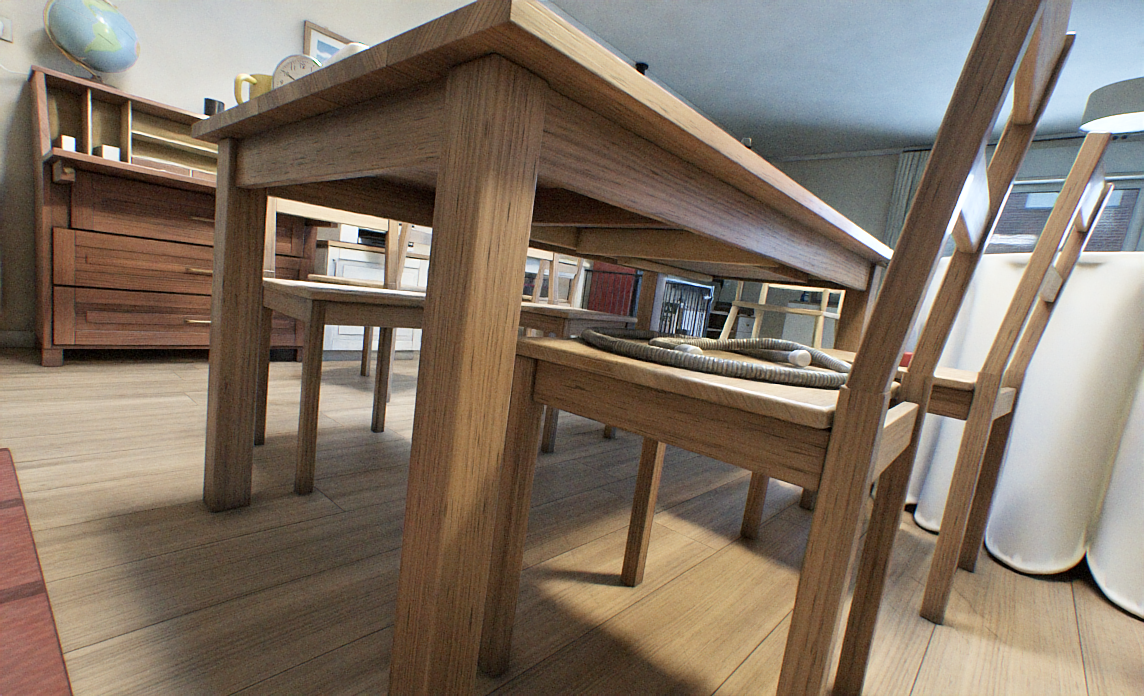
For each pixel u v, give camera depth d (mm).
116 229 1994
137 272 2068
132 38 2108
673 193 710
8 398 1560
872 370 404
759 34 3895
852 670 731
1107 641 1006
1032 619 1045
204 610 759
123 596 769
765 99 5047
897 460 691
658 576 1015
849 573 435
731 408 485
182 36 2397
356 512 1117
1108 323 1153
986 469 1194
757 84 4741
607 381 575
